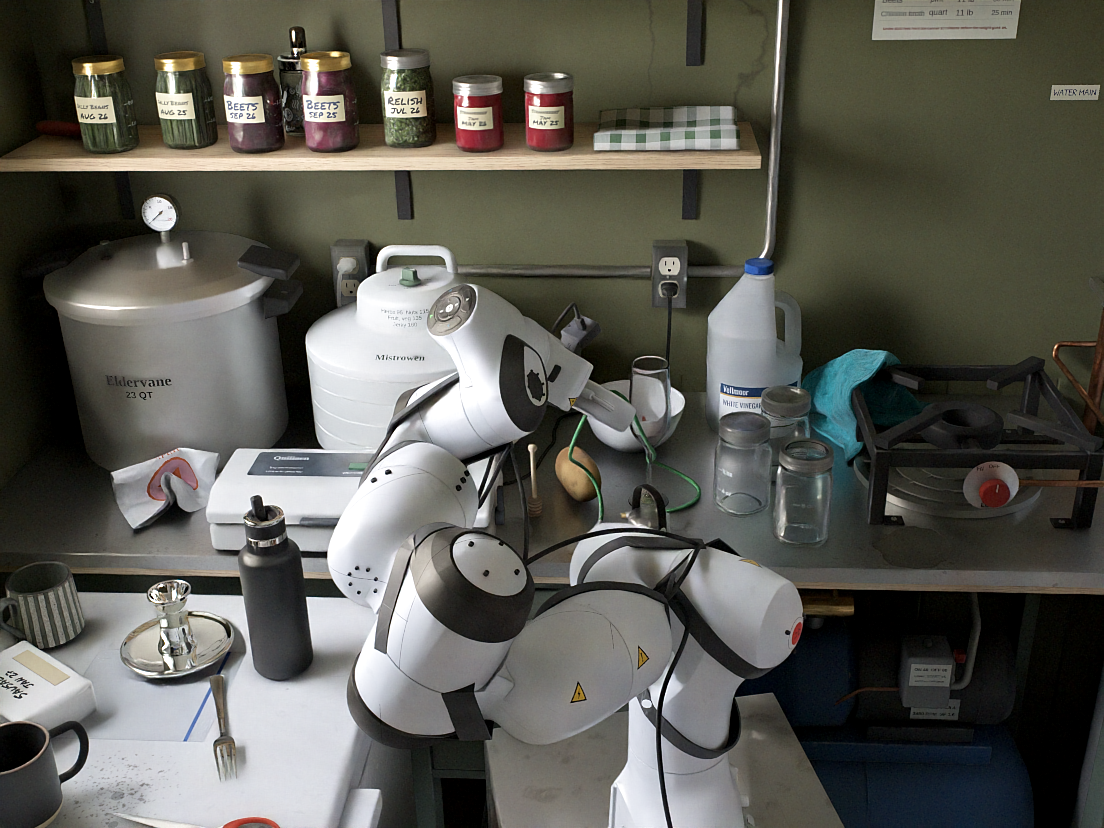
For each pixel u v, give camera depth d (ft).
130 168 5.908
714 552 4.164
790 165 6.409
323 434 6.148
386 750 5.206
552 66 6.277
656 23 6.153
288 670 4.933
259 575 4.733
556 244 6.677
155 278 5.809
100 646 5.203
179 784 4.443
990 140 6.285
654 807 4.403
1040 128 6.242
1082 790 6.853
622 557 4.071
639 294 6.767
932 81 6.181
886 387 6.425
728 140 5.728
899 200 6.448
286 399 6.594
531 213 6.613
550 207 6.592
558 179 6.524
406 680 3.366
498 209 6.616
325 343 6.008
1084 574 5.253
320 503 5.418
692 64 6.206
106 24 6.341
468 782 7.776
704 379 6.957
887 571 5.313
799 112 6.290
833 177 6.420
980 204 6.427
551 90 5.681
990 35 6.065
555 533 5.631
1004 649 6.517
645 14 6.138
